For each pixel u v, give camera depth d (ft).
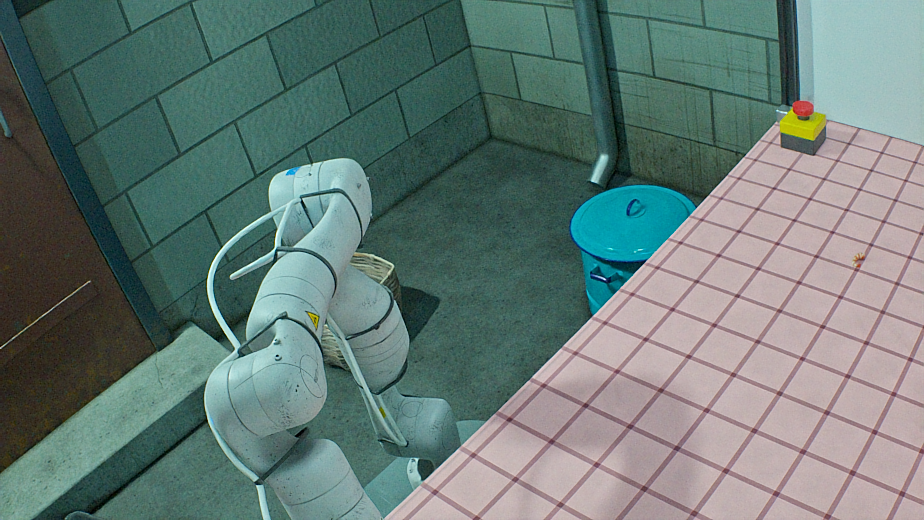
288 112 7.924
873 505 2.443
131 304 7.112
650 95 7.897
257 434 2.111
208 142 7.371
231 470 6.560
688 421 2.991
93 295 6.802
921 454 2.535
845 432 2.731
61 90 6.112
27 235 6.172
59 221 6.368
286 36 7.604
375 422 3.694
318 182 2.859
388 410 3.729
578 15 7.581
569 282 7.569
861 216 3.699
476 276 7.965
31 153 5.983
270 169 7.989
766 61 6.618
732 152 7.541
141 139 6.842
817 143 4.207
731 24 6.659
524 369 6.790
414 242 8.686
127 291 7.030
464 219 8.824
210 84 7.180
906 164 3.952
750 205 3.984
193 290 7.754
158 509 6.341
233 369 2.101
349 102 8.435
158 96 6.828
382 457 6.345
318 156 8.372
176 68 6.866
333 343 6.953
